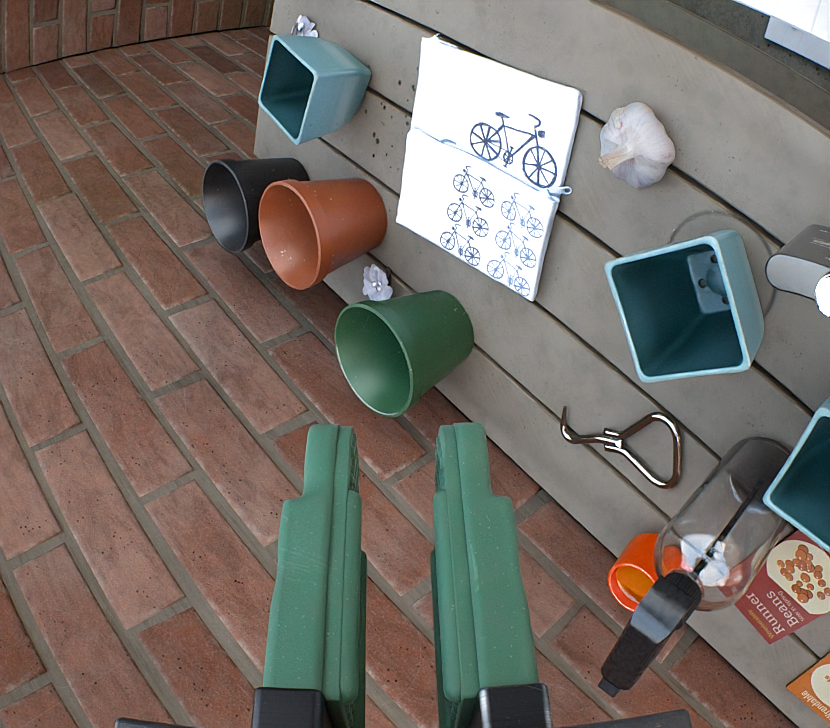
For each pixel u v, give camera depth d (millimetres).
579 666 563
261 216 703
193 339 743
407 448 705
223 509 601
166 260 831
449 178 606
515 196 552
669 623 336
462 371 714
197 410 672
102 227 855
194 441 643
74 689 434
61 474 572
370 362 703
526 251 567
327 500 137
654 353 452
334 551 128
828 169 367
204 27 1498
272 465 647
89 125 1058
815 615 477
